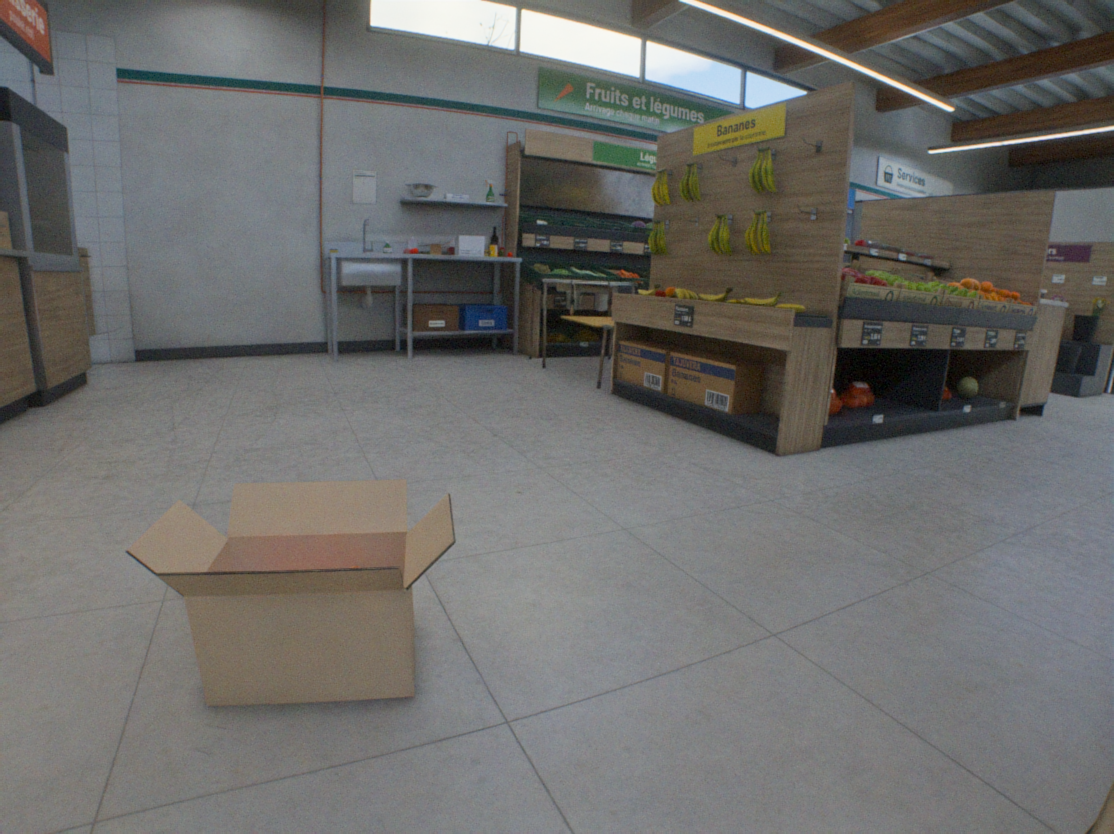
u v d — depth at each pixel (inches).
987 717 35.57
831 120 91.08
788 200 101.95
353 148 191.44
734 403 109.43
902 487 83.64
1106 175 351.52
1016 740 33.34
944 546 63.15
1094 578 54.97
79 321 130.56
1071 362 189.71
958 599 51.34
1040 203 126.78
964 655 42.64
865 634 46.07
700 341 128.55
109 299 167.72
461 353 211.88
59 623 40.89
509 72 208.54
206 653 33.54
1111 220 195.72
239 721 33.51
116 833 24.97
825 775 31.47
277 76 174.29
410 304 189.86
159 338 177.70
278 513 42.32
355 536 42.89
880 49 244.84
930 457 100.58
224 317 185.91
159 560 32.81
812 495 79.36
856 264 125.87
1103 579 54.73
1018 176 384.72
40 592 44.76
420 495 74.04
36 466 75.34
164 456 83.34
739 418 107.26
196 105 165.73
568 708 37.38
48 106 147.60
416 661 41.39
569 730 35.35
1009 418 139.07
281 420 107.94
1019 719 35.20
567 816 28.82
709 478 85.26
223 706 34.61
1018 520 71.13
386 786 29.97
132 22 151.83
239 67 168.42
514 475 83.30
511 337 225.08
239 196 178.80
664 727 35.79
